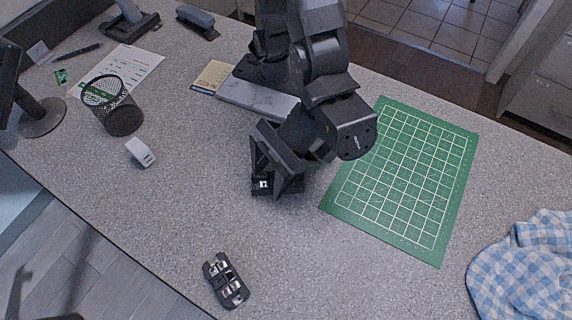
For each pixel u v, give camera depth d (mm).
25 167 565
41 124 611
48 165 567
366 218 511
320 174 556
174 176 555
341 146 370
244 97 634
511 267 437
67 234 1429
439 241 490
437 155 574
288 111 614
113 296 1288
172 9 824
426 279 462
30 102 579
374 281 461
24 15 661
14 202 1331
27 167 565
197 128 610
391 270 470
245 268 472
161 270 469
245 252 485
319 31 338
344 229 504
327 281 462
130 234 499
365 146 395
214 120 620
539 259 413
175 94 658
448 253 482
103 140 597
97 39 764
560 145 1695
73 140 597
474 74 1987
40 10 675
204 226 507
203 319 1248
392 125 610
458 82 1946
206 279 463
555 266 398
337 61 360
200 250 486
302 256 482
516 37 1644
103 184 546
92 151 583
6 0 618
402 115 623
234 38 753
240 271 470
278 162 439
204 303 445
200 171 560
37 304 1258
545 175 554
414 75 1974
